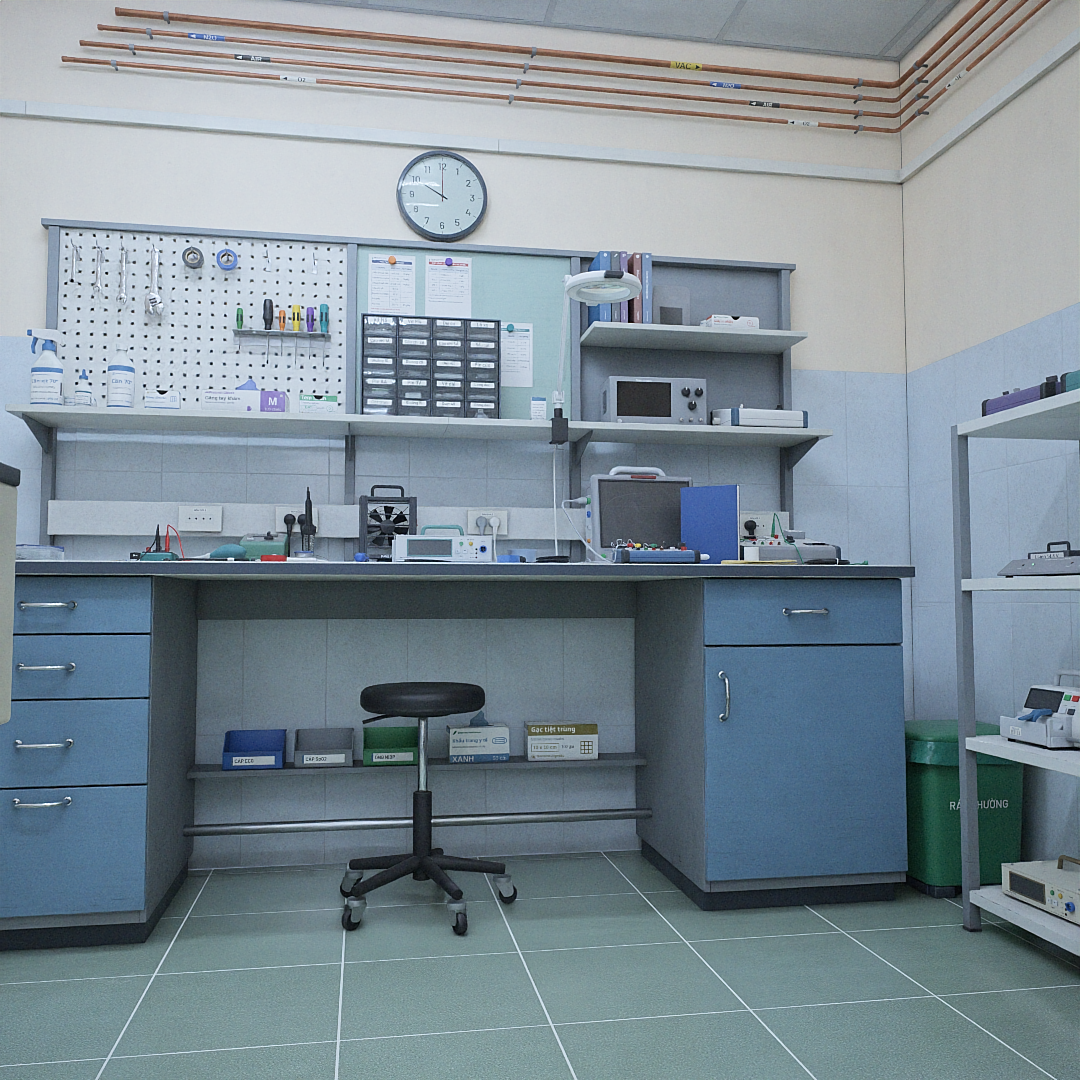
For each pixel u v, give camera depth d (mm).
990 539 3026
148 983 2115
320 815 3075
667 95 3370
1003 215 2982
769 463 3398
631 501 2976
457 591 3125
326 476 3139
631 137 3383
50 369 2788
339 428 2983
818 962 2234
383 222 3220
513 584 3156
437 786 3141
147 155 3105
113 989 2081
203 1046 1815
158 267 3019
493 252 3230
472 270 3225
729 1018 1936
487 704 3184
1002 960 2246
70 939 2335
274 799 3054
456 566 2436
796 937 2399
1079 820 2639
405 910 2608
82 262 3016
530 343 3242
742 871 2563
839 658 2644
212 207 3129
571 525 3185
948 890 2714
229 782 3035
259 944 2352
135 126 3104
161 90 3124
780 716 2606
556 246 3315
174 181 3114
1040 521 2803
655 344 3278
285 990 2075
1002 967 2203
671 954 2284
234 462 3093
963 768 2469
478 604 3133
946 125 3280
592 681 3247
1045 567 2321
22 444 2990
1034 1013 1959
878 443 3472
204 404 2836
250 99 3170
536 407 3031
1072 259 2689
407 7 3251
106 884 2300
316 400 2890
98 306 3017
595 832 3219
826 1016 1945
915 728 2807
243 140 3158
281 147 3178
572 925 2487
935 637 3311
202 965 2217
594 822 3221
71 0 3093
